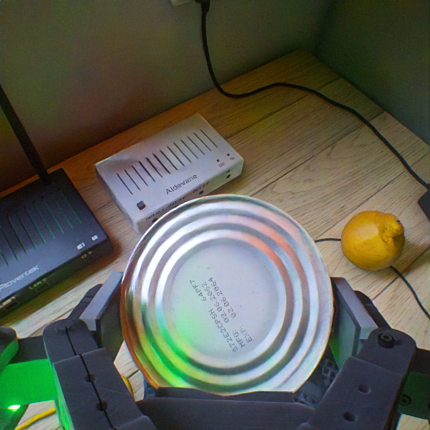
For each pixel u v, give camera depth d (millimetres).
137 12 415
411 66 573
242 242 131
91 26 393
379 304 425
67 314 401
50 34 371
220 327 127
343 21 630
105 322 115
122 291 131
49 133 464
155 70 498
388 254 395
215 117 562
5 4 323
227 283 130
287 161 526
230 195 133
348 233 419
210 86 598
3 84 378
